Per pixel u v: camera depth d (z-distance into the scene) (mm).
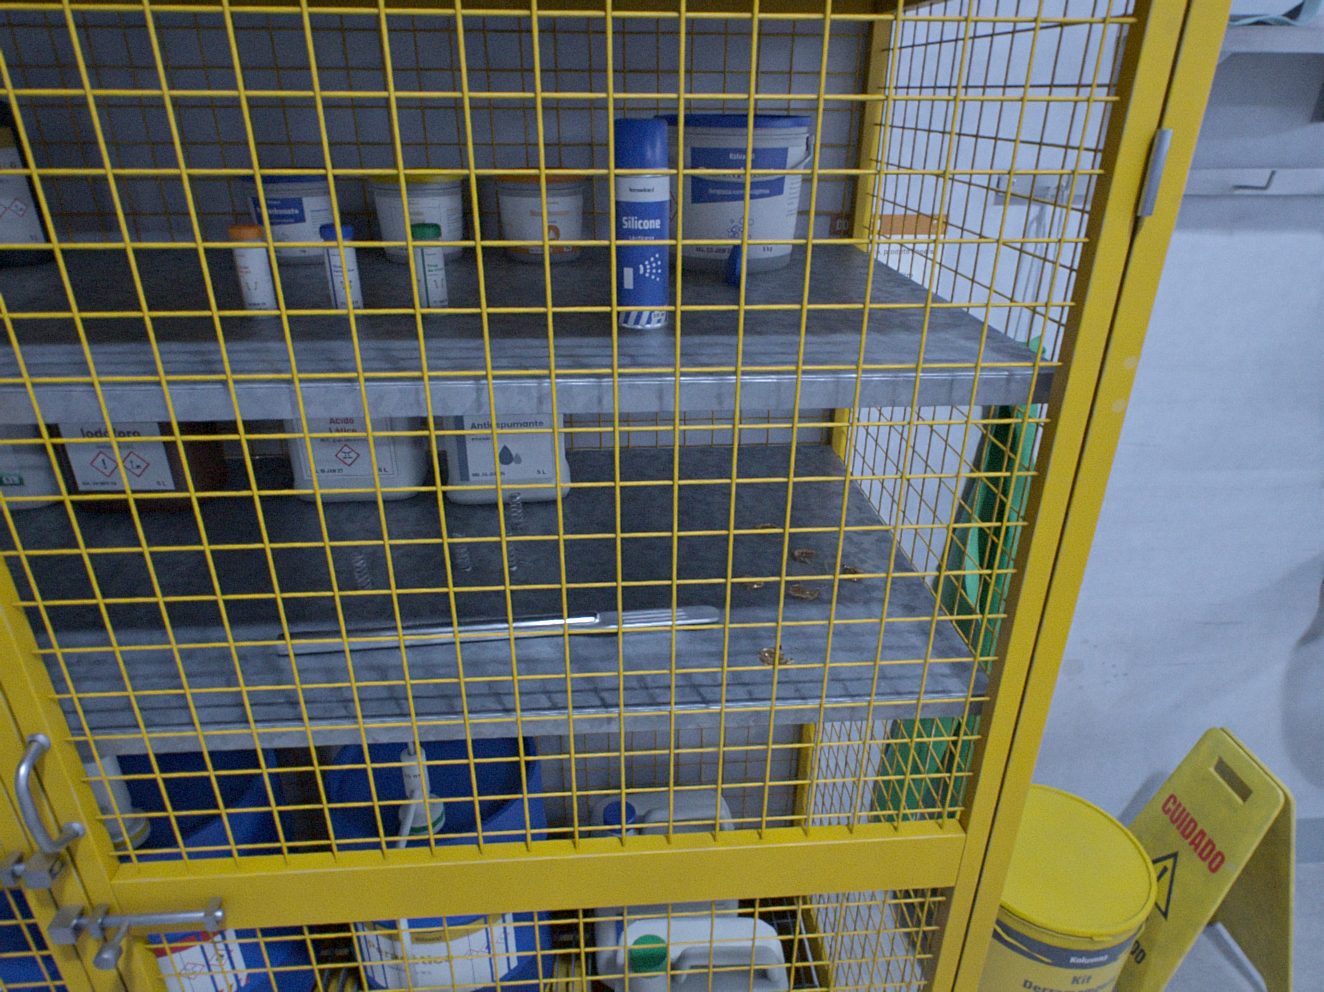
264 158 1294
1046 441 741
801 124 1076
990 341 834
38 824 774
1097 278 668
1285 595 1802
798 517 1266
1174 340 1532
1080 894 1552
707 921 1519
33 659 763
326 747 1790
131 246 618
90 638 977
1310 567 1774
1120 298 677
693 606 1035
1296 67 1346
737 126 1032
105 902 879
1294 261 1484
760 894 946
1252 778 1631
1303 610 1823
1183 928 1706
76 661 938
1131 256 662
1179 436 1617
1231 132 1382
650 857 909
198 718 854
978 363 702
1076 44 1308
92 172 595
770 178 1076
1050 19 598
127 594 1062
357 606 1041
